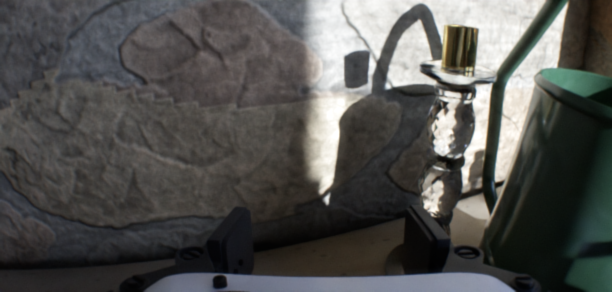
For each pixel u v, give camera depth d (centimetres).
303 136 30.9
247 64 27.1
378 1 27.9
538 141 15.7
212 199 30.8
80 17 21.7
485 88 35.8
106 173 26.6
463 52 19.0
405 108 33.8
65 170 25.2
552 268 13.8
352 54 29.9
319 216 35.4
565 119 13.3
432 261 9.8
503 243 18.3
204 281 7.0
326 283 6.8
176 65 25.8
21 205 25.6
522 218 16.6
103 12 22.4
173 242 31.8
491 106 28.1
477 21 31.3
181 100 26.6
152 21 24.0
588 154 11.9
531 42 21.7
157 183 28.4
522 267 16.0
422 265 10.6
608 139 10.8
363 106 31.7
